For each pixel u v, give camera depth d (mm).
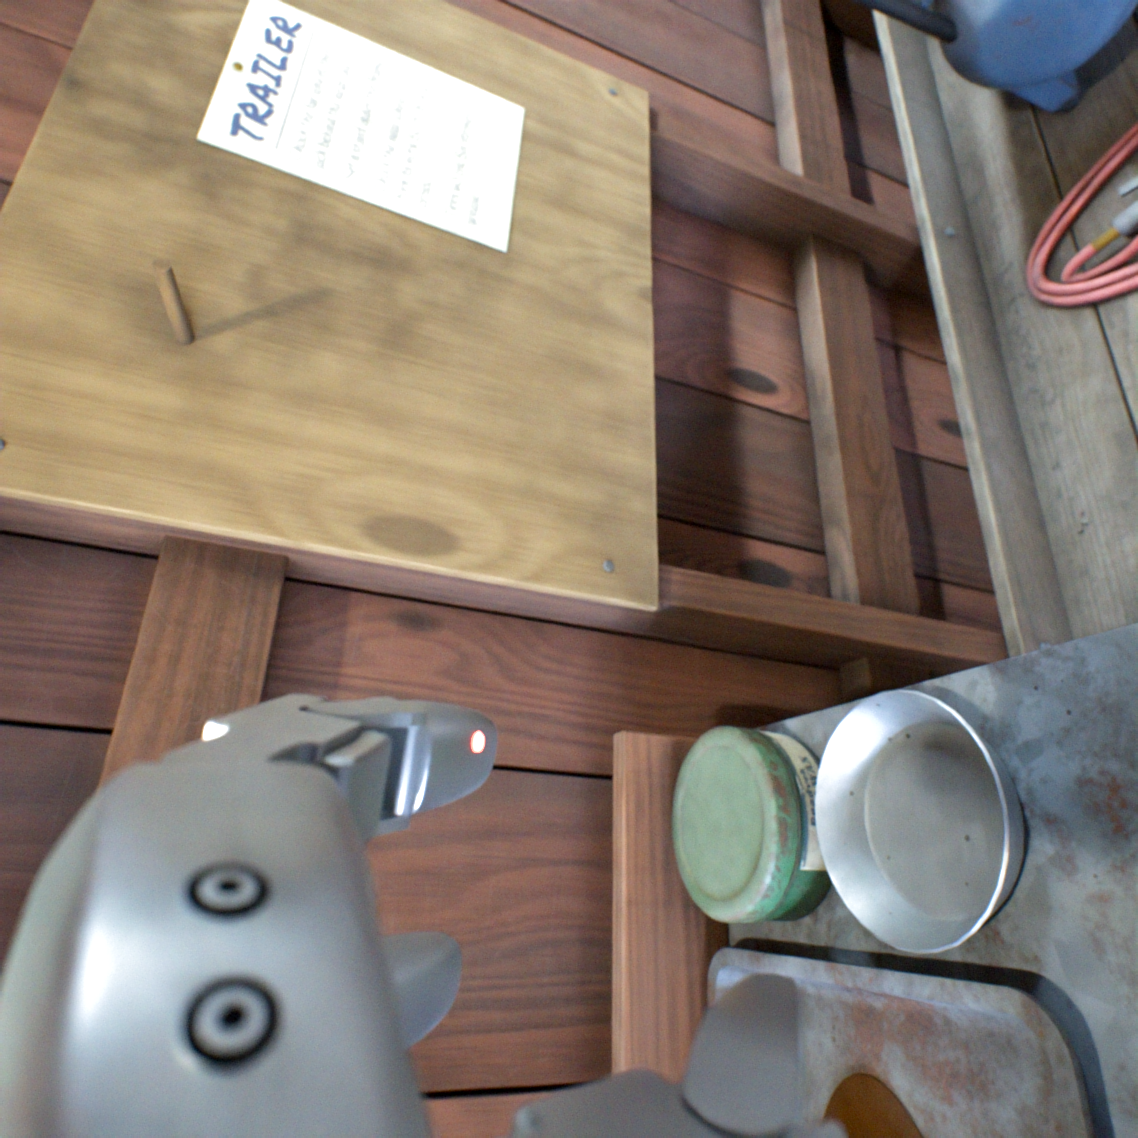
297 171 703
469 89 834
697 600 723
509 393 709
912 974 409
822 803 492
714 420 948
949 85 1252
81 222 604
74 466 536
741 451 947
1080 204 980
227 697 574
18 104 733
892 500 953
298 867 89
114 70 667
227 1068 66
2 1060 67
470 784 189
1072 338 966
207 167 668
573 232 820
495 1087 593
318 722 151
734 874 517
